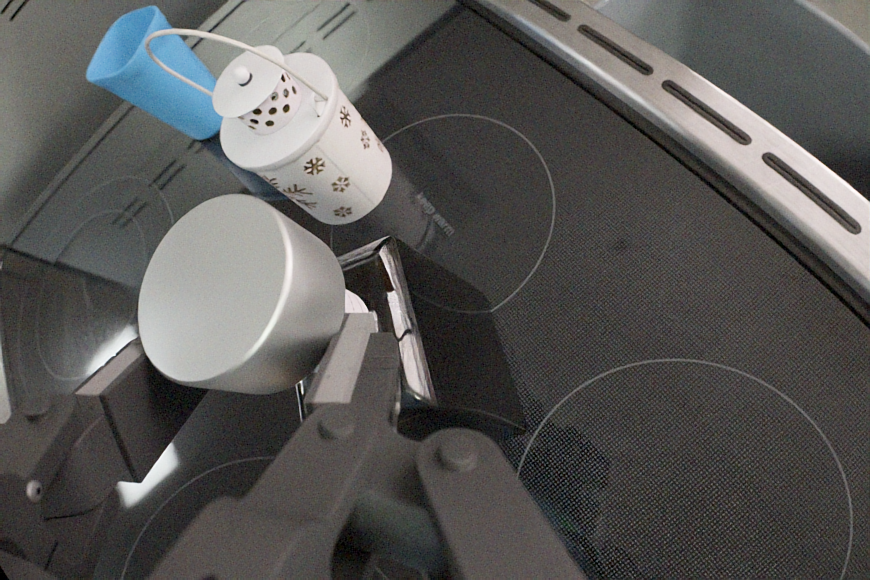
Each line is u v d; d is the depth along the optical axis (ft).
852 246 0.635
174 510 0.922
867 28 3.569
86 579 0.206
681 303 0.734
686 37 2.550
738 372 0.676
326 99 0.716
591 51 0.886
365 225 0.980
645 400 0.708
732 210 0.749
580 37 0.905
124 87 0.984
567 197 0.852
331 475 0.193
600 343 0.756
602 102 0.890
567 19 0.927
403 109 1.044
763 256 0.712
